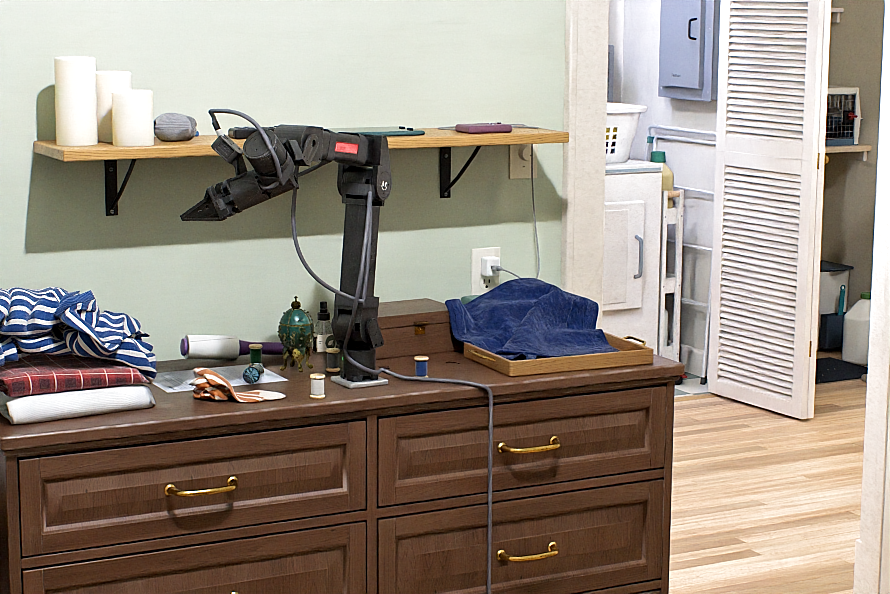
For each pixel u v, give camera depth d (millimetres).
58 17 3364
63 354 3160
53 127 3391
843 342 7799
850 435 6501
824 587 4839
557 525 3486
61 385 3057
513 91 3844
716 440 6413
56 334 3187
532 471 3434
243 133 3437
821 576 4929
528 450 3370
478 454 3373
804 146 6546
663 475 3584
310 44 3609
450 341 3638
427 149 3769
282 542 3207
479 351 3520
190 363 3508
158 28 3457
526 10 3829
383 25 3678
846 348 7783
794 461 6134
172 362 3516
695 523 5411
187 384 3320
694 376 7477
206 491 3074
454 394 3308
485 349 3576
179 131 3357
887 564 4524
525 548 3455
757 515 5498
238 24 3532
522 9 3824
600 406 3485
